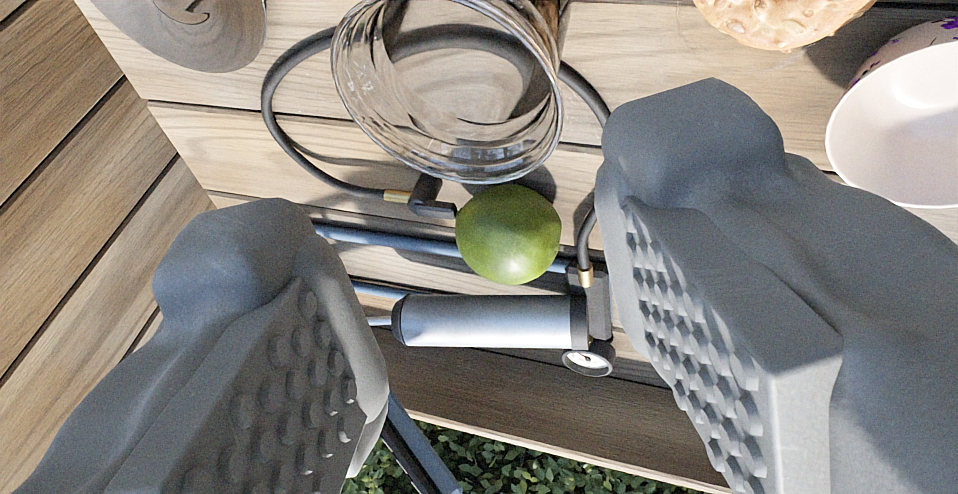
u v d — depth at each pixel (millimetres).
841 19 279
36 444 583
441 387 688
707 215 58
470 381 687
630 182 65
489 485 2881
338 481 71
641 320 73
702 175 60
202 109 526
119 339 657
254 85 480
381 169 513
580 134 418
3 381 546
